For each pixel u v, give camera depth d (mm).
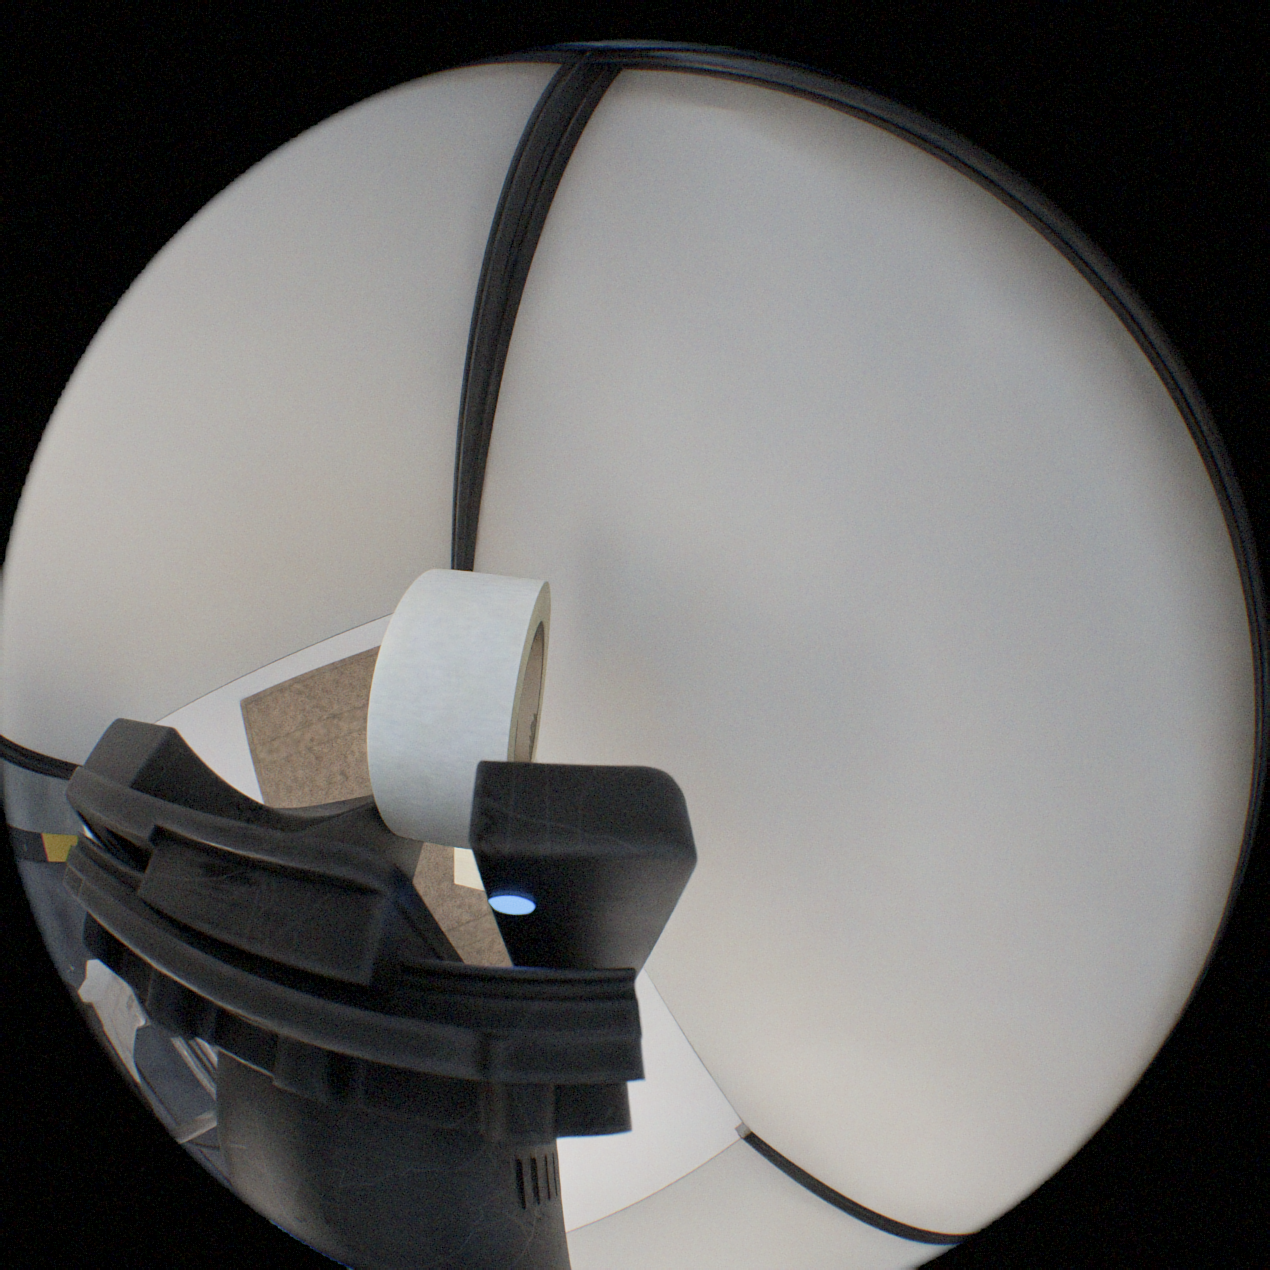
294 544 261
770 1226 222
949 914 91
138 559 147
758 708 139
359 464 233
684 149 55
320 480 223
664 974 395
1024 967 68
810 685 116
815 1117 213
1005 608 62
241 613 284
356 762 406
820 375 75
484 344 179
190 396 99
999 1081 70
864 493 80
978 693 73
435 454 268
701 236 74
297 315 108
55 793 401
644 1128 394
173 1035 162
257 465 174
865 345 62
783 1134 302
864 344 62
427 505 320
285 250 69
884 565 84
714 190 61
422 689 88
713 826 193
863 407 71
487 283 142
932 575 74
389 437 228
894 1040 121
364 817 90
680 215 74
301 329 117
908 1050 114
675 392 114
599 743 283
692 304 91
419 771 89
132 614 174
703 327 93
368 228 86
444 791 91
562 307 137
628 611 189
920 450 65
